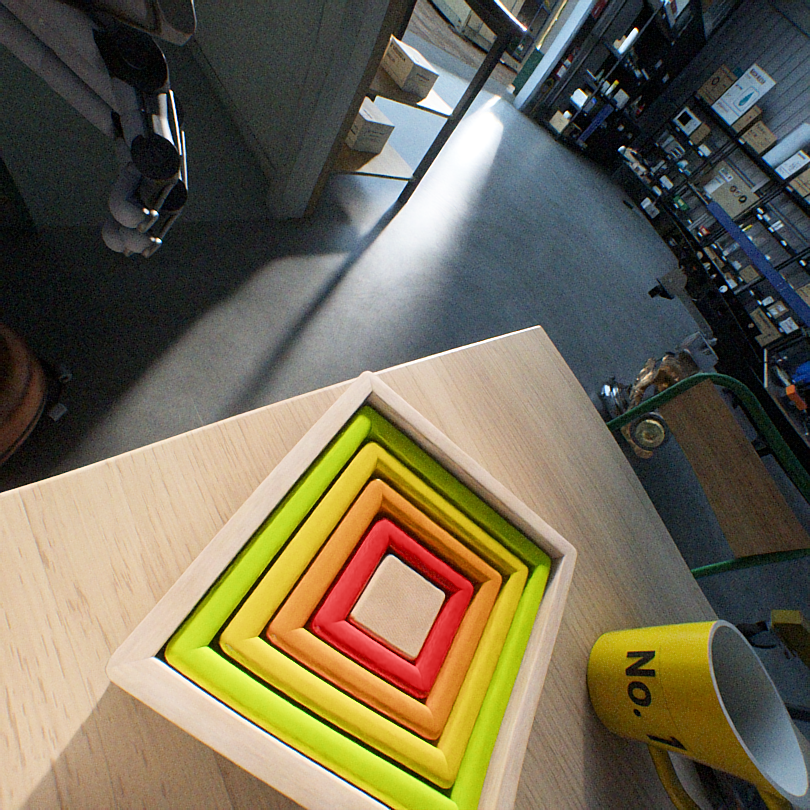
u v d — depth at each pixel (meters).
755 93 5.674
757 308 6.574
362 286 1.459
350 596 0.164
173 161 0.089
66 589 0.147
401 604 0.176
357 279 1.464
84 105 0.100
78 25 0.075
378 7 0.892
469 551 0.204
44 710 0.130
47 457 0.709
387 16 0.920
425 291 1.643
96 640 0.144
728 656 0.241
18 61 1.132
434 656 0.169
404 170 1.783
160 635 0.115
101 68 0.082
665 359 1.770
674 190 6.769
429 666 0.165
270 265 1.279
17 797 0.122
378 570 0.179
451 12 6.417
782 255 6.511
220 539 0.140
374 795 0.126
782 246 6.278
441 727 0.152
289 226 1.417
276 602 0.145
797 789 0.191
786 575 2.420
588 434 0.413
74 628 0.143
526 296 2.102
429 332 1.528
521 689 0.175
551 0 7.079
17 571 0.142
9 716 0.127
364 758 0.129
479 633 0.184
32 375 0.563
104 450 0.776
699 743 0.197
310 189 1.365
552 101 5.693
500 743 0.159
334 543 0.171
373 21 0.914
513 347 0.413
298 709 0.129
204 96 1.554
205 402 0.957
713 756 0.194
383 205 1.820
